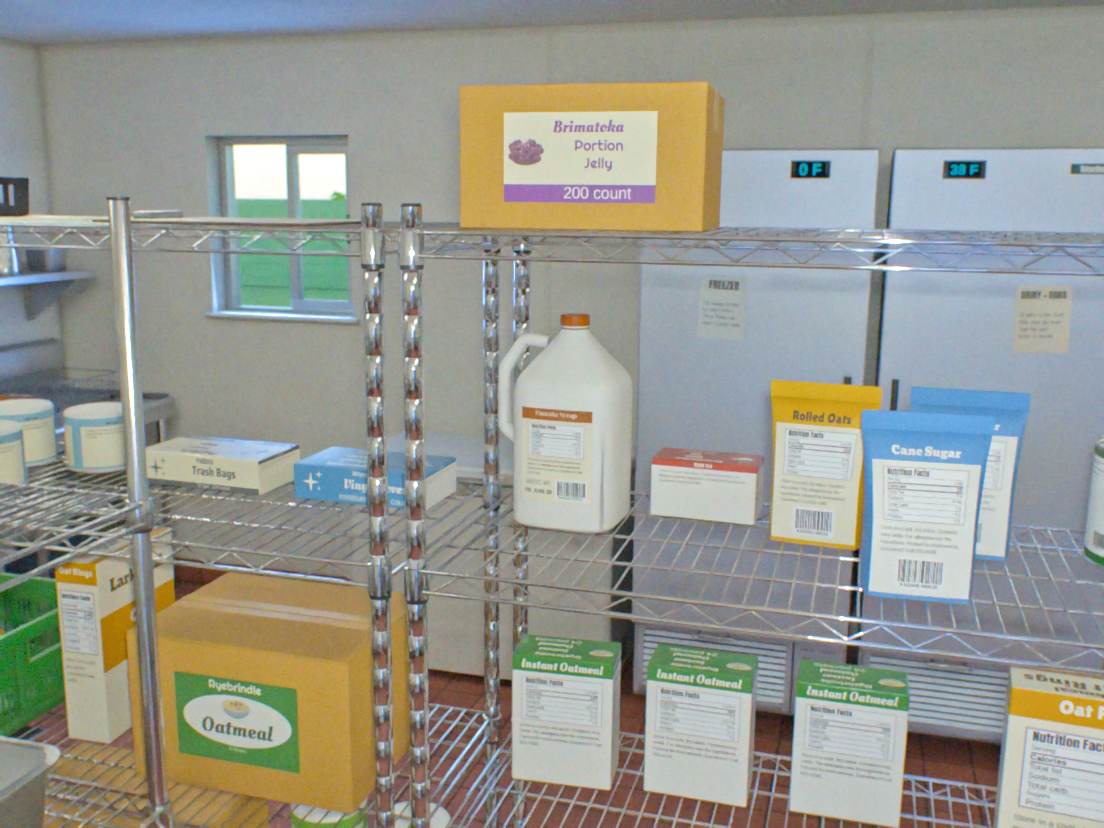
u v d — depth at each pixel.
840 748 1.509
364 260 1.262
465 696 4.066
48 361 5.060
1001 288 3.200
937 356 3.287
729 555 3.590
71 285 4.888
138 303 5.042
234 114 4.722
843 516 1.408
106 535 1.450
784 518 1.437
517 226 1.322
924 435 1.240
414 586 1.325
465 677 4.228
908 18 3.892
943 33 3.870
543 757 1.609
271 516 5.052
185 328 4.995
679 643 3.758
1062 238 1.250
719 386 3.494
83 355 5.184
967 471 1.217
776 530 1.446
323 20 4.193
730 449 3.523
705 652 1.600
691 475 1.531
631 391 1.517
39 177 4.998
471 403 4.658
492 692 1.805
